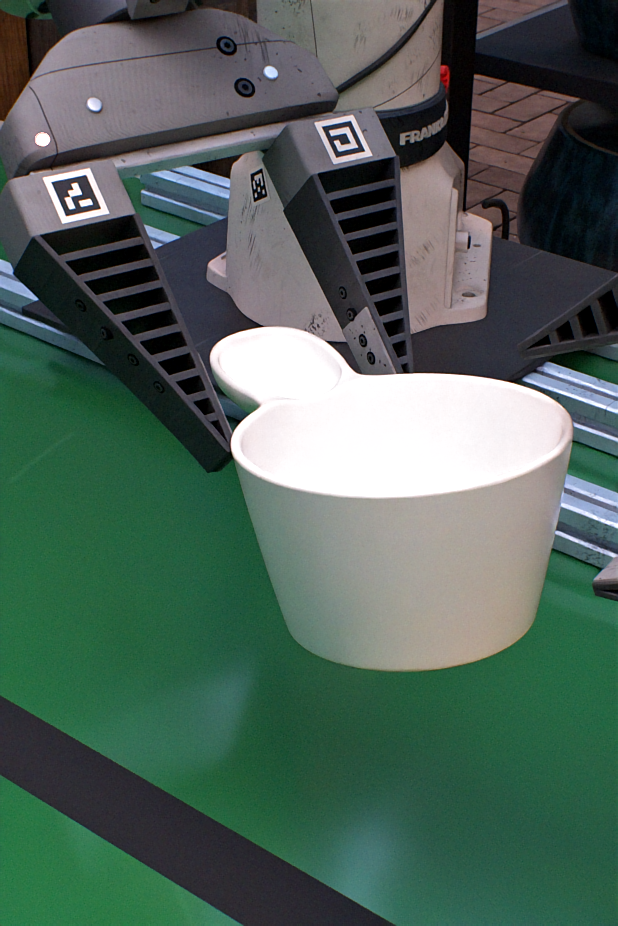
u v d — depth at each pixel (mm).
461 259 1112
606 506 880
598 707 777
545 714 772
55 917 660
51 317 1050
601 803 720
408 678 794
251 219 1038
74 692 783
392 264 623
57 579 863
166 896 670
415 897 671
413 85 972
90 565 875
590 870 685
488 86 4385
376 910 665
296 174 622
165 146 603
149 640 818
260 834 702
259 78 616
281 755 745
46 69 582
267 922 658
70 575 866
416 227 1011
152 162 599
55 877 679
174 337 573
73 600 847
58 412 1018
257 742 753
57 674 794
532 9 5039
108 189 575
